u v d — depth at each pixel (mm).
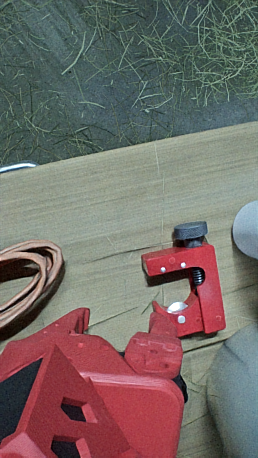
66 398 101
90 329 265
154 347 142
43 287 233
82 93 1069
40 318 259
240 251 273
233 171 265
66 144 1080
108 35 1059
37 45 1031
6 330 256
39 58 1041
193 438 287
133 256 263
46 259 251
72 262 257
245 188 268
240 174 266
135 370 132
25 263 253
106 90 1077
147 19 1069
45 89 1053
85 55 1057
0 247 249
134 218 260
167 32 1081
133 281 265
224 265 273
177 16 1079
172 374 132
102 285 262
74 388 108
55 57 1046
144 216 260
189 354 279
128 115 1095
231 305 278
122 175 255
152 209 261
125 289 265
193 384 281
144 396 122
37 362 108
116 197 256
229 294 276
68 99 1066
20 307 233
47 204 250
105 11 1050
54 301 259
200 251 249
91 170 252
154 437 126
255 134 264
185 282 270
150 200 260
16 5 1014
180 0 1075
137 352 138
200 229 246
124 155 253
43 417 87
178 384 137
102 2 1044
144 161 256
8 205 247
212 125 1133
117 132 1096
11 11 1014
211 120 1131
